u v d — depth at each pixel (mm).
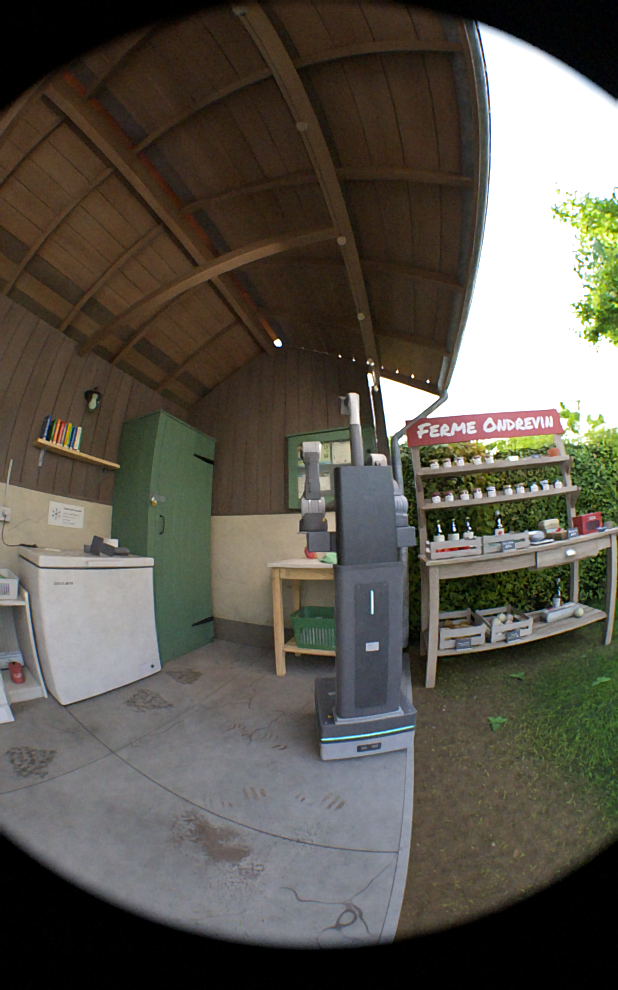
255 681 1432
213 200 997
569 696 626
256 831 296
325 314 1987
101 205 797
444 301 1298
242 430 2580
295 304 2005
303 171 774
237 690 1291
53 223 640
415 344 1724
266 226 1233
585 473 1770
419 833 247
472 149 363
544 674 934
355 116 408
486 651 1510
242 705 1126
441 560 1399
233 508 2415
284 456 2384
